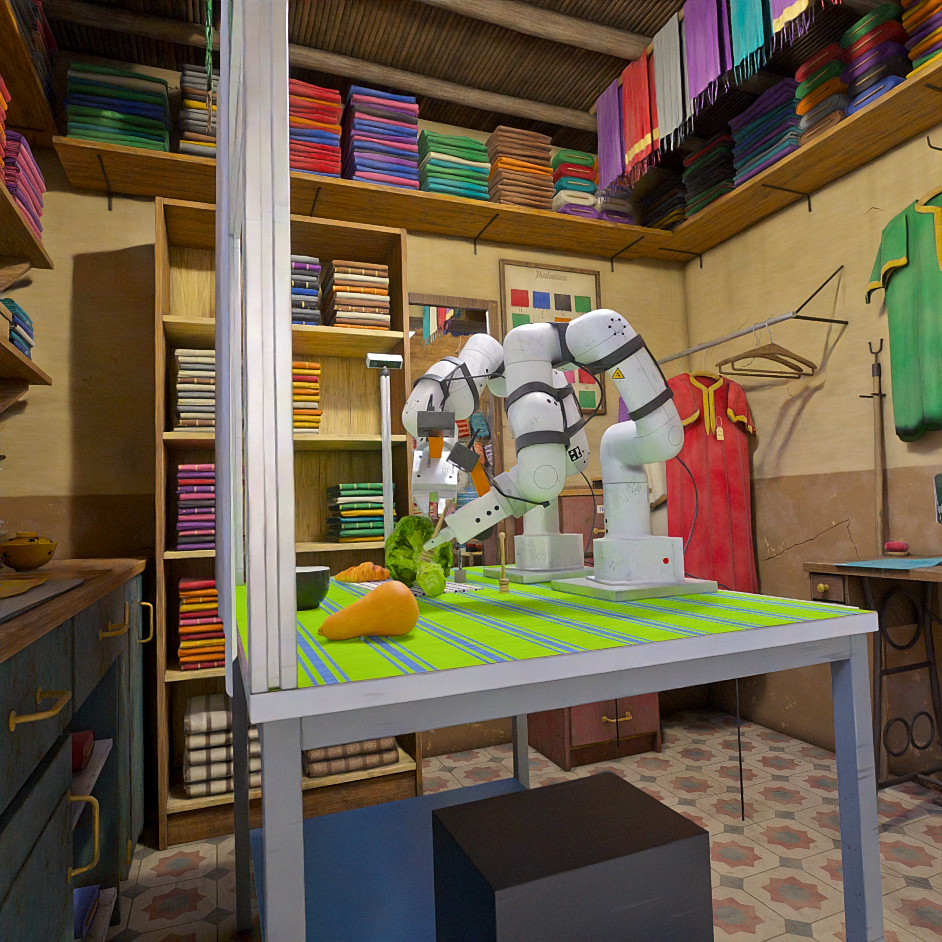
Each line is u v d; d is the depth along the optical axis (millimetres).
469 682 613
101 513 2131
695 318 3044
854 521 2289
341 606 1064
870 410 2228
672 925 899
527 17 2038
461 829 969
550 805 1038
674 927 900
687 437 2517
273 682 555
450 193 2406
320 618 943
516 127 2742
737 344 2800
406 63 2325
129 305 2207
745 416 2589
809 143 2120
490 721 2584
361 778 2051
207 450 2257
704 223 2674
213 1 1921
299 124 2200
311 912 1170
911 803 1946
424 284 2613
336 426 2430
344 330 2134
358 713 582
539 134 2556
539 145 2550
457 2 1955
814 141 2102
